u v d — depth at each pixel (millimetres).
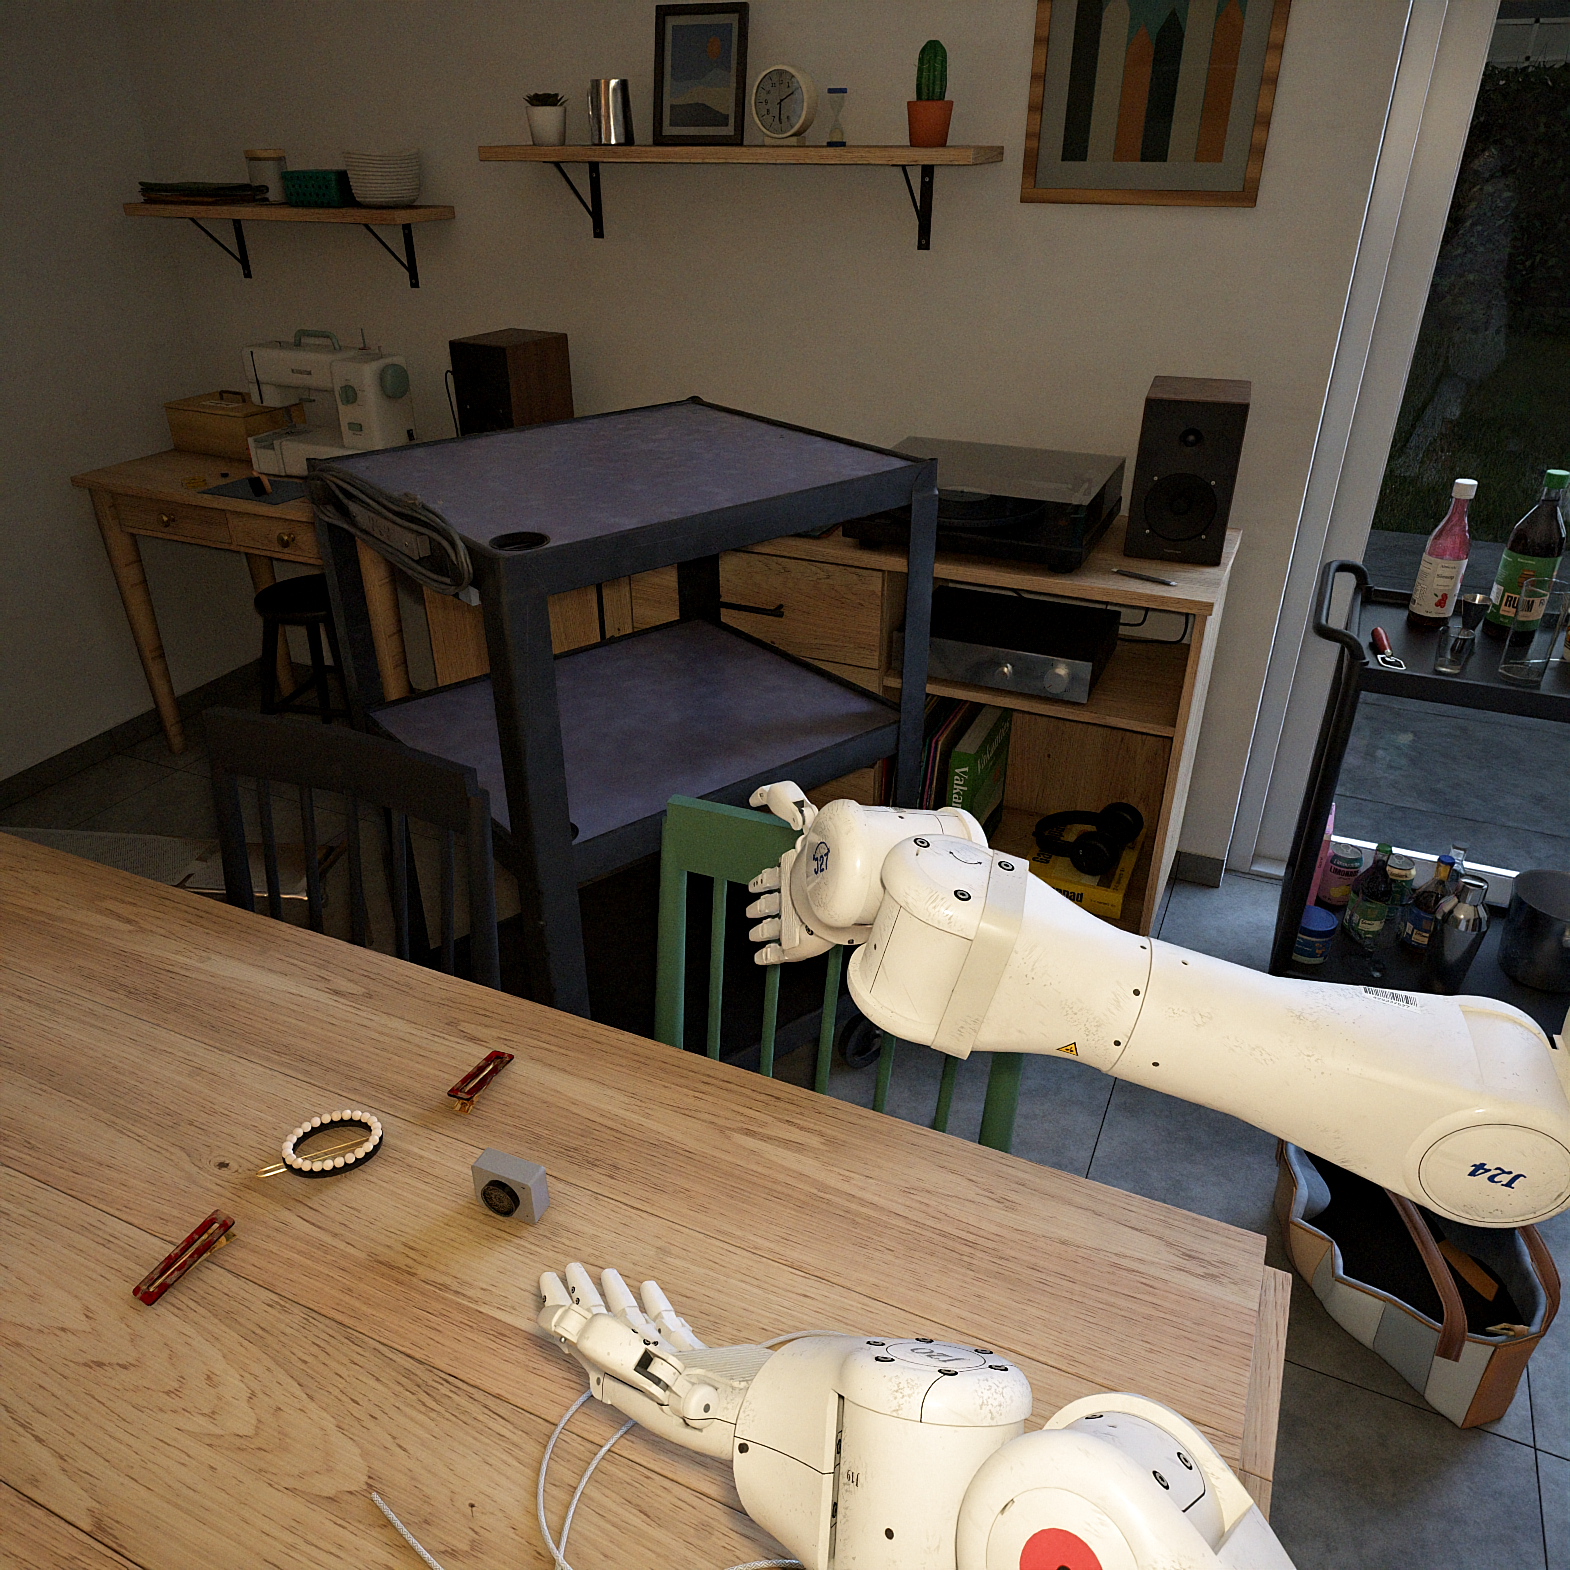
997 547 1995
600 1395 586
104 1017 1097
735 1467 507
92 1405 765
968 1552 418
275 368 2679
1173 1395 767
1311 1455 1499
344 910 2544
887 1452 453
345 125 2668
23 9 2603
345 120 2663
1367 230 2028
